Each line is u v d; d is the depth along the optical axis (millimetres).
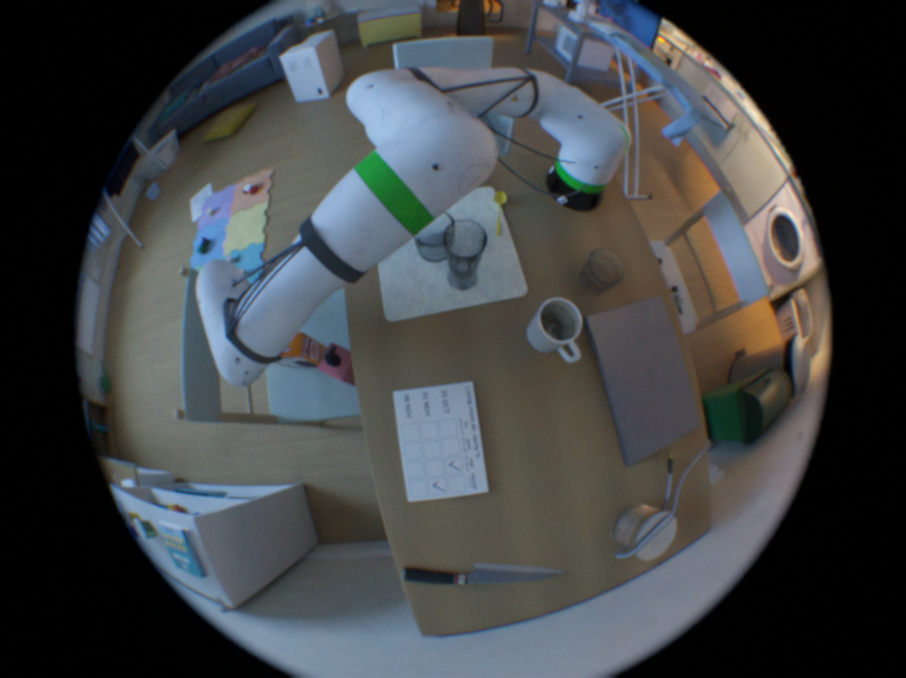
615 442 570
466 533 525
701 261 1527
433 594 486
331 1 1543
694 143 1812
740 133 1160
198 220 1570
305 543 1023
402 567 493
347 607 607
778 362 914
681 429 550
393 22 1905
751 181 1301
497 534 524
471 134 319
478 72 450
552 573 494
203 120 1973
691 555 448
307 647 362
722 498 620
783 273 1254
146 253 1535
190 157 1795
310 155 1687
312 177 1632
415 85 337
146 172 1611
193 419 511
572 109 506
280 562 793
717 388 1263
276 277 377
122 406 1230
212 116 1970
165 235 1566
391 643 433
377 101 342
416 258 665
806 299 1228
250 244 1504
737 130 1176
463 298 642
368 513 1184
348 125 1759
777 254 1257
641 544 416
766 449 696
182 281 1462
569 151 579
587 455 564
